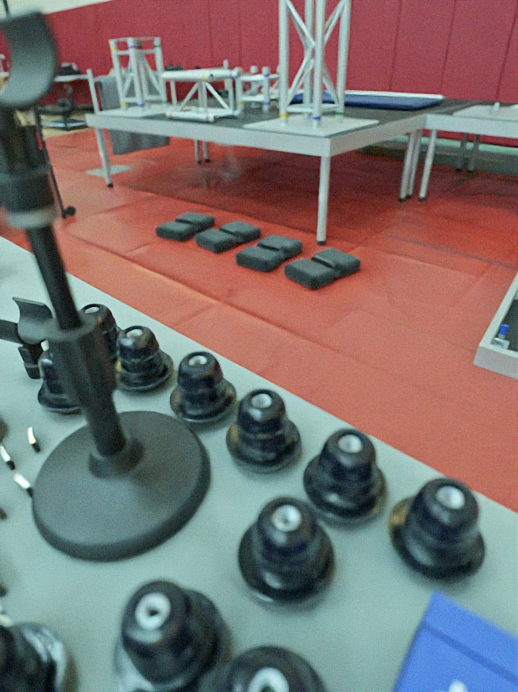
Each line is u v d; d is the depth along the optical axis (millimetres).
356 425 1345
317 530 226
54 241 203
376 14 4679
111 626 233
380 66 4918
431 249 2464
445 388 1474
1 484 314
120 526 264
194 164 4474
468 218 2887
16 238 2830
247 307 1971
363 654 218
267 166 4292
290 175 3963
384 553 263
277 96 3284
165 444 314
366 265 2307
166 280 2227
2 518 288
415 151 3079
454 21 4231
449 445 1265
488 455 1228
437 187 3527
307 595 231
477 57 4250
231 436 330
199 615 201
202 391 338
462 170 3995
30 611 240
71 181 4070
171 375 415
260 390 309
